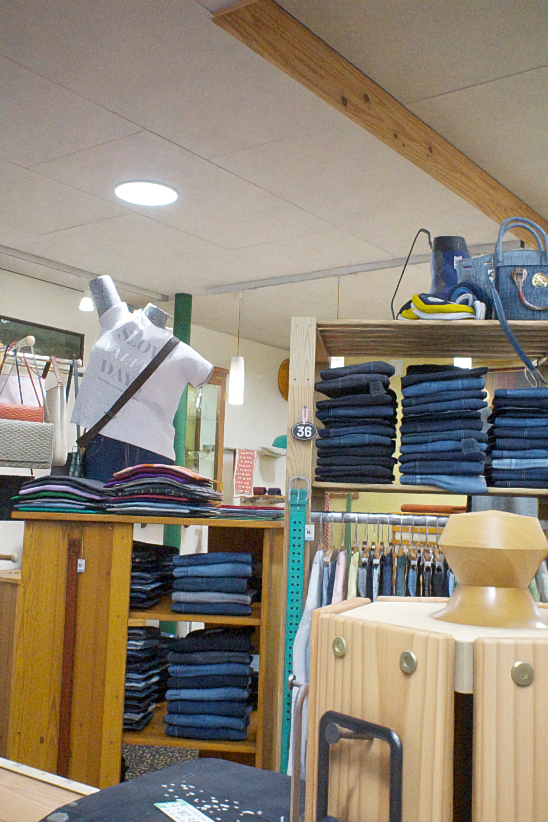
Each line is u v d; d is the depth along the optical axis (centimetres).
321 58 255.1
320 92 254.4
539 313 225.4
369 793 35.6
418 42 254.8
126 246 417.4
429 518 231.4
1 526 462.5
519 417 226.6
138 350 319.7
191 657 268.4
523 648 33.1
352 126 277.7
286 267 444.3
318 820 36.5
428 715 33.6
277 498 614.3
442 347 257.8
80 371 509.6
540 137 315.7
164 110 271.2
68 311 504.0
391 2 235.2
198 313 560.1
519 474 222.8
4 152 308.9
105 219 378.7
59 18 221.2
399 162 305.2
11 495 329.9
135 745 448.8
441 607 45.4
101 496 281.4
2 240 415.6
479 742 32.7
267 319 570.9
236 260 435.1
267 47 233.8
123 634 266.7
